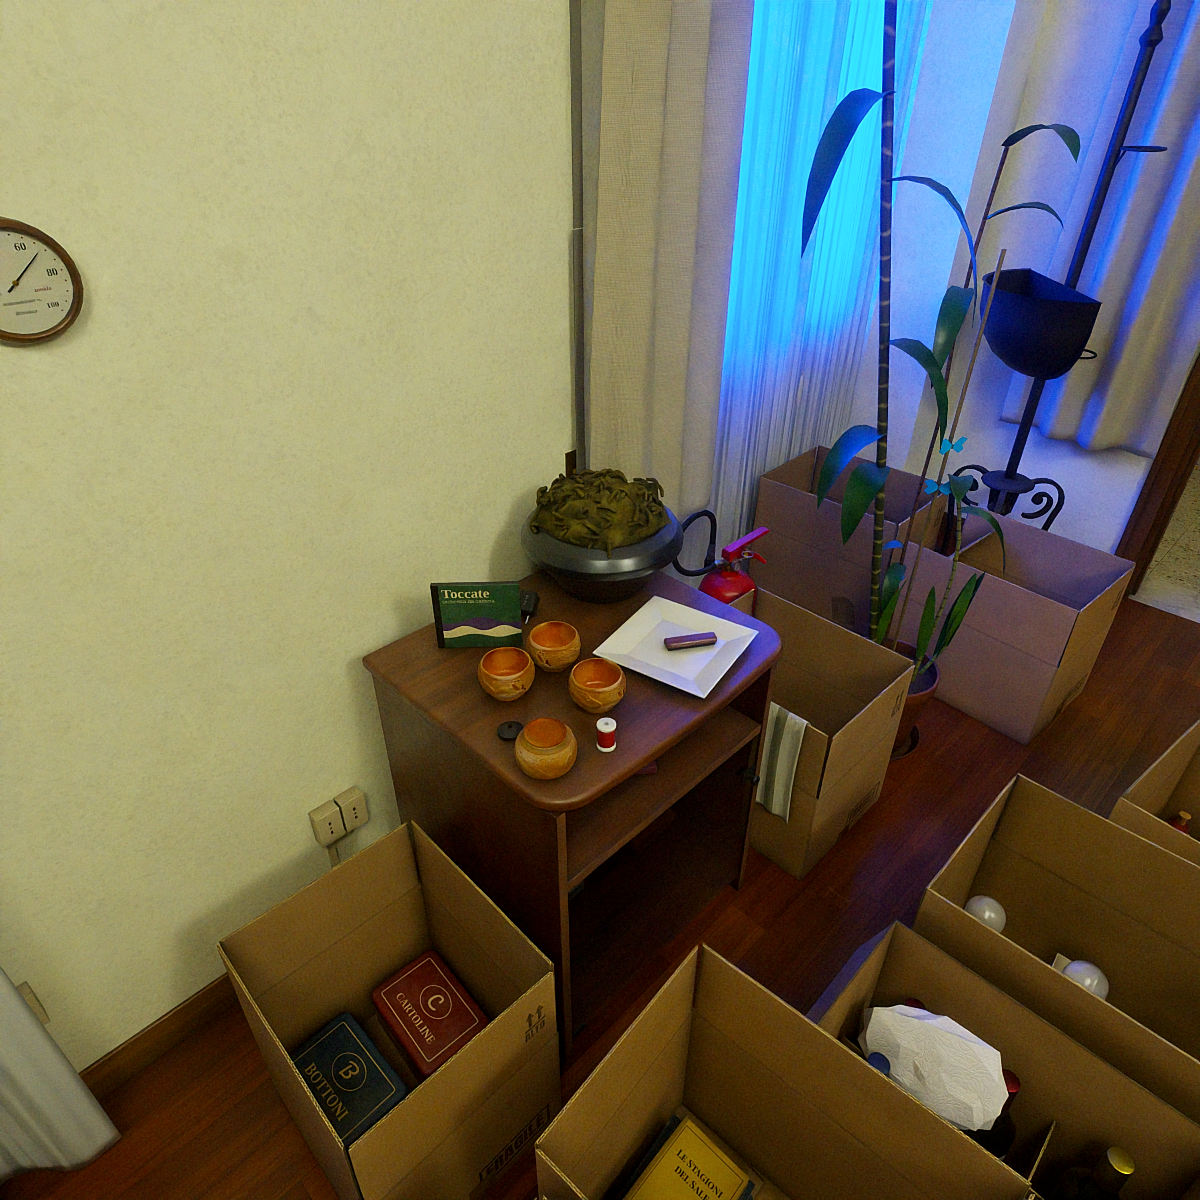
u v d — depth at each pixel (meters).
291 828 1.465
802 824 1.671
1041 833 1.449
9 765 1.073
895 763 2.052
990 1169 0.929
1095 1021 1.114
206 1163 1.313
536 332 1.416
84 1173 1.304
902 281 2.601
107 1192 1.282
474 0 1.113
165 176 0.938
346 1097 1.303
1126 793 1.404
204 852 1.350
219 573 1.173
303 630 1.314
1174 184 2.124
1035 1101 1.194
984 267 2.611
